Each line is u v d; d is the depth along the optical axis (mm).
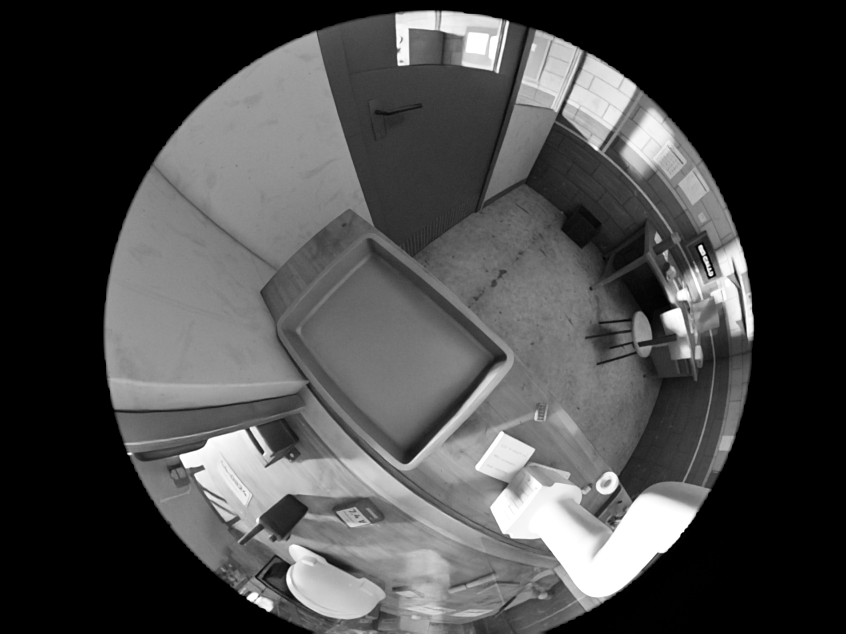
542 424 273
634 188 626
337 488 245
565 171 1082
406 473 257
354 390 277
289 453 250
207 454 221
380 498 245
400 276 311
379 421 269
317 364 274
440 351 291
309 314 296
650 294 1110
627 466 958
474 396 247
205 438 74
